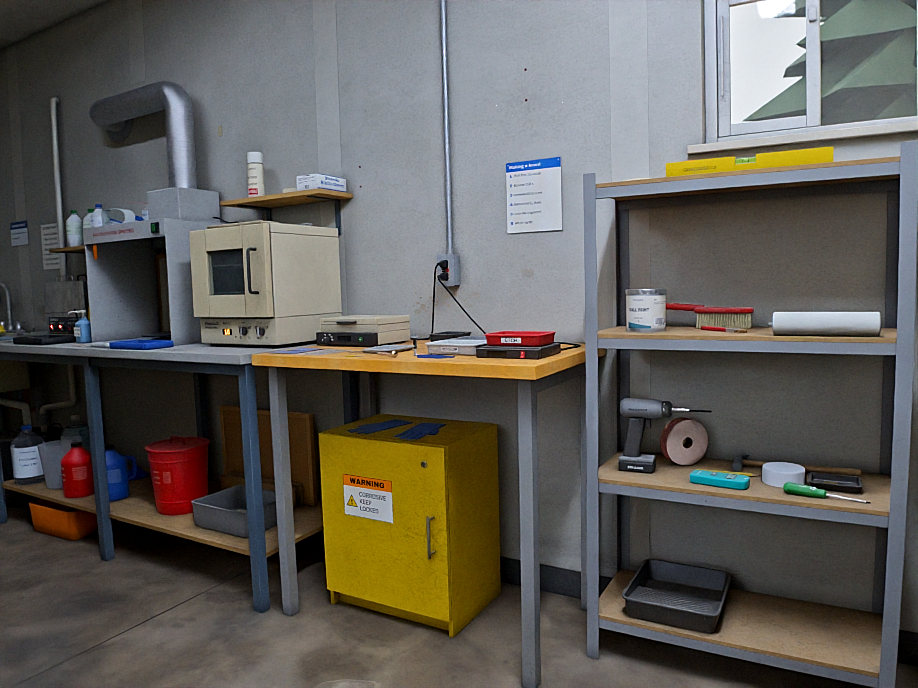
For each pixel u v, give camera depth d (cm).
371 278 258.5
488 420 238.5
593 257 178.8
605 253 211.5
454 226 237.9
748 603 190.8
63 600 232.3
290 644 201.8
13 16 335.9
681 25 193.2
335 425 274.7
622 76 203.3
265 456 284.0
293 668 188.6
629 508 215.1
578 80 210.4
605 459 217.9
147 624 215.0
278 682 181.8
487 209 230.8
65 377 374.3
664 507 209.5
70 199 355.9
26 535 297.2
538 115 218.2
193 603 229.7
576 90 211.0
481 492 218.4
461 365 172.7
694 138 194.7
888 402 175.8
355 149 256.6
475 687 177.6
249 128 283.7
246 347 238.2
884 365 175.5
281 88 272.6
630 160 204.6
